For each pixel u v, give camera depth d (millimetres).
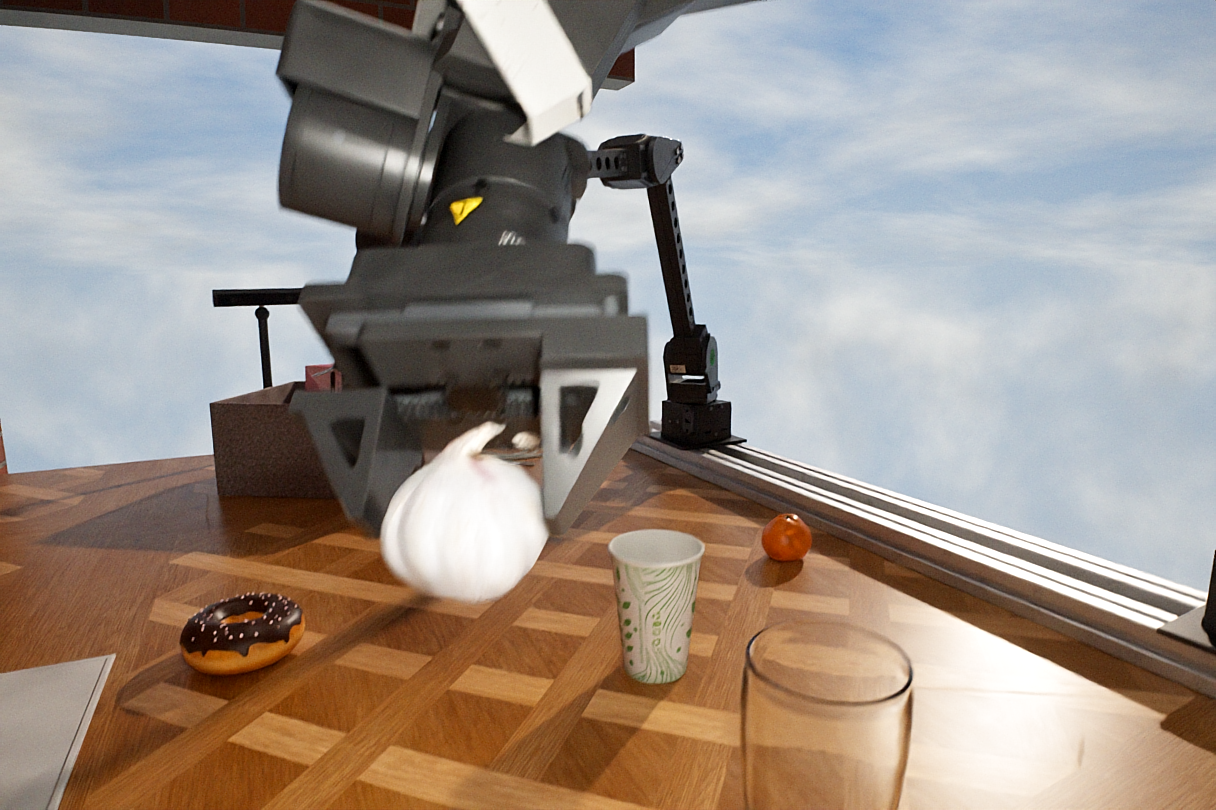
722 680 571
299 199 254
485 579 197
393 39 244
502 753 481
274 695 548
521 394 251
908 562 789
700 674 580
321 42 237
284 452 1064
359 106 246
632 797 438
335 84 241
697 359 1192
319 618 681
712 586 752
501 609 702
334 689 558
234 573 788
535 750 484
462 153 267
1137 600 636
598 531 926
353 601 719
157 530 928
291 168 244
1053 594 635
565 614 691
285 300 1346
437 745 489
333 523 960
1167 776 436
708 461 1147
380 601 720
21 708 515
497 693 555
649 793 441
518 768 466
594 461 209
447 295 216
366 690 557
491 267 226
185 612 689
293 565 813
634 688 561
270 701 540
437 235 245
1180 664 540
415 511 197
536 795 440
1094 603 603
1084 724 496
